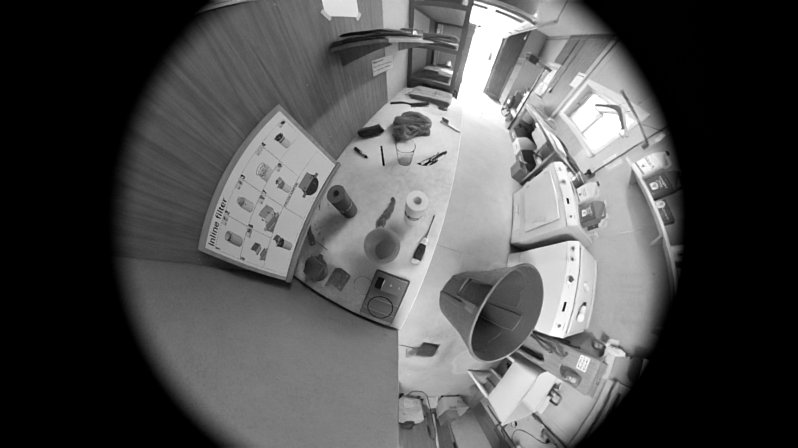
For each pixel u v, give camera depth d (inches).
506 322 25.27
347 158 26.31
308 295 17.89
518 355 25.78
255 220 9.77
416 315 45.45
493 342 21.60
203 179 3.36
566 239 22.79
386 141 27.36
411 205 16.48
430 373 35.28
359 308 18.96
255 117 6.32
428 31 19.08
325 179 17.31
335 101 16.68
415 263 19.78
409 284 20.03
